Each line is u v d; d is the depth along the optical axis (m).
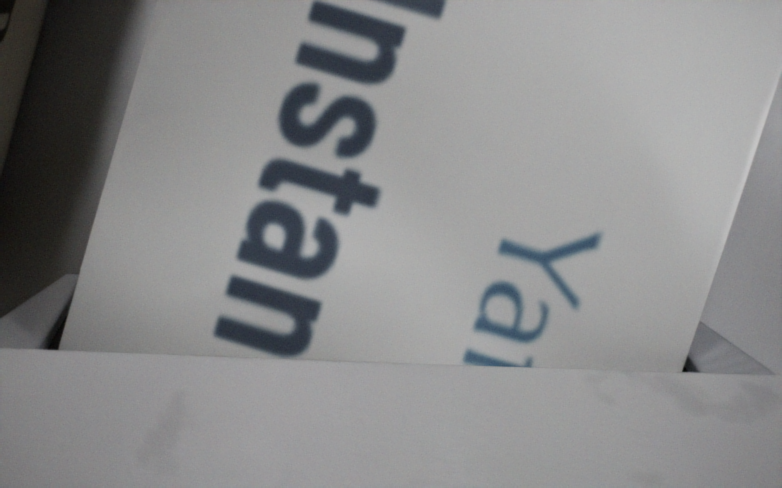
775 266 0.285
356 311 0.160
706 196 0.158
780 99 0.281
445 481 0.072
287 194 0.159
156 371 0.085
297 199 0.159
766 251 0.284
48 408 0.079
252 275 0.160
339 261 0.160
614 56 0.157
